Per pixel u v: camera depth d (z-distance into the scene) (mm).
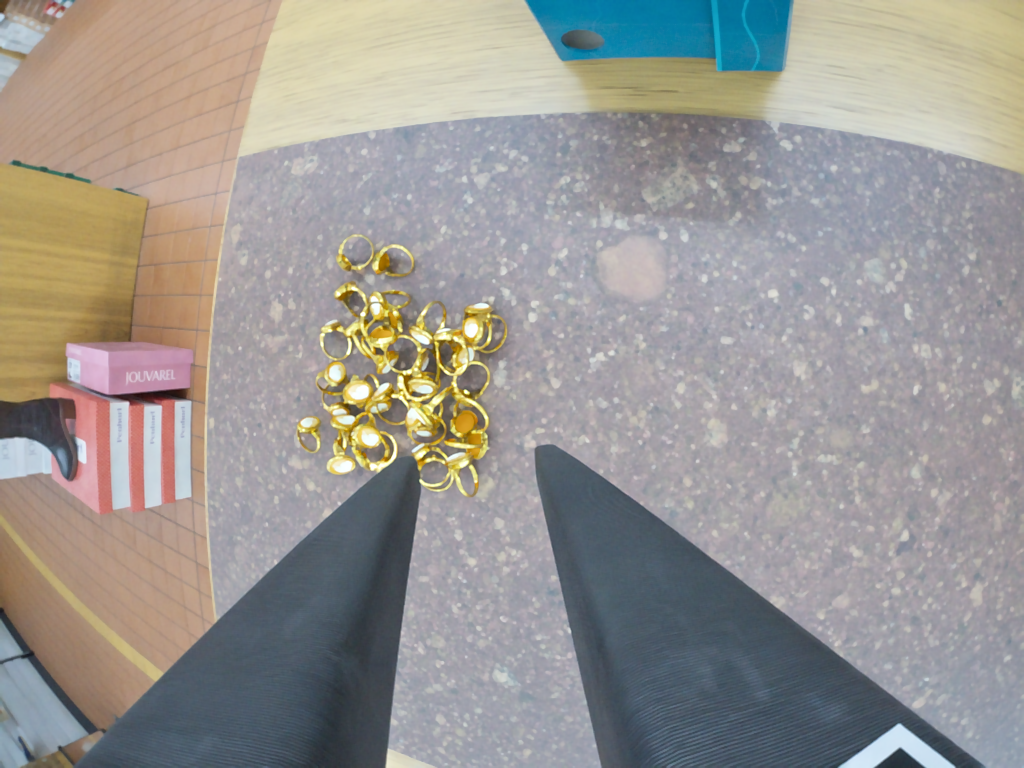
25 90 2476
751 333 222
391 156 279
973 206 180
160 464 1347
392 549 71
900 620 195
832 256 208
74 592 1910
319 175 296
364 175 285
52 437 1082
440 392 271
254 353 314
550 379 252
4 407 920
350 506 79
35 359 1197
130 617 1686
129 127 1651
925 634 190
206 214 1429
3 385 1079
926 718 184
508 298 258
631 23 201
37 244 1140
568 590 65
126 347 1309
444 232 269
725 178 223
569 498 78
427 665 278
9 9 1893
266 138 316
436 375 266
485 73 262
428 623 277
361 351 266
